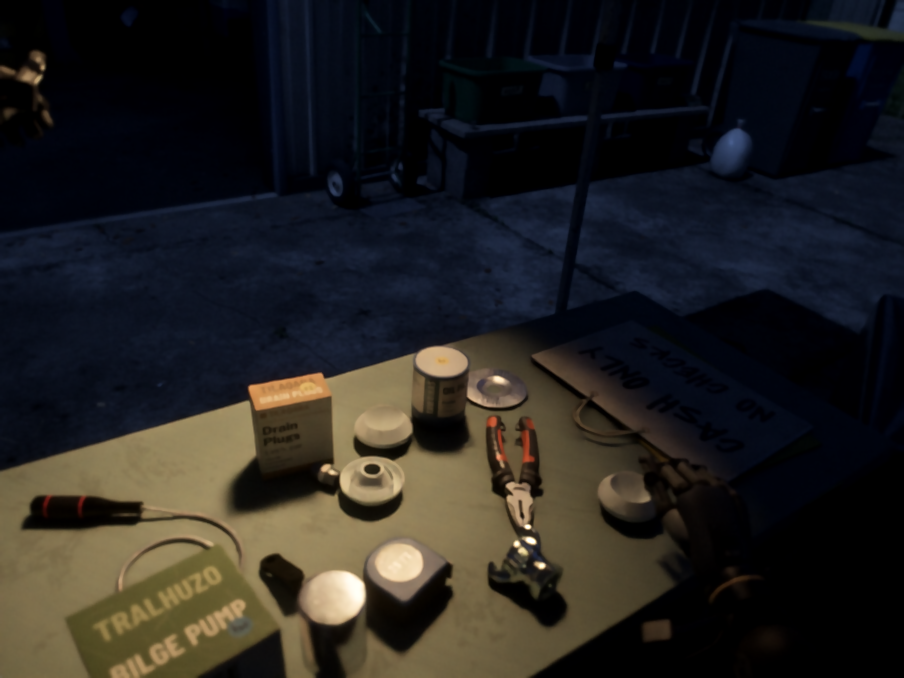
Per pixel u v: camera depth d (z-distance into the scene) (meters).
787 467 0.917
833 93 4.757
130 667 0.483
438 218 3.729
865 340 1.484
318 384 0.816
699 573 0.642
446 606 0.690
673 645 0.558
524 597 0.707
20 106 0.471
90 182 3.832
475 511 0.807
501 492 0.838
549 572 0.685
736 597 0.594
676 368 1.094
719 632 0.594
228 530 0.747
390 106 3.998
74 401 2.151
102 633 0.504
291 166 3.831
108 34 7.717
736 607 0.595
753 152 4.937
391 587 0.657
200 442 0.873
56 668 0.597
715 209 4.214
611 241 3.632
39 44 6.443
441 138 4.000
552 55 4.346
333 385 1.002
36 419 2.061
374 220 3.637
